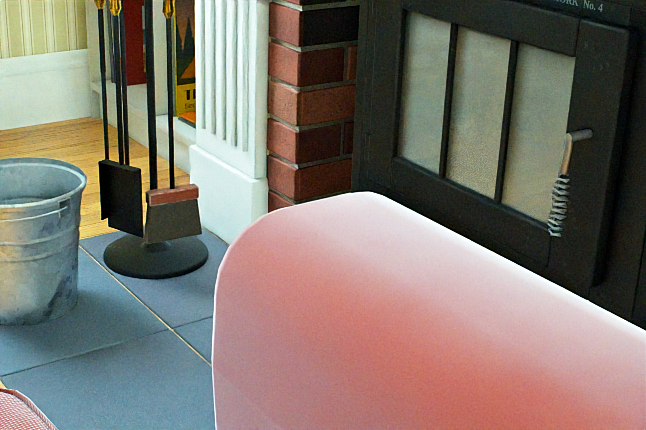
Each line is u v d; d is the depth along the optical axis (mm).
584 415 372
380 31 1523
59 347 1683
